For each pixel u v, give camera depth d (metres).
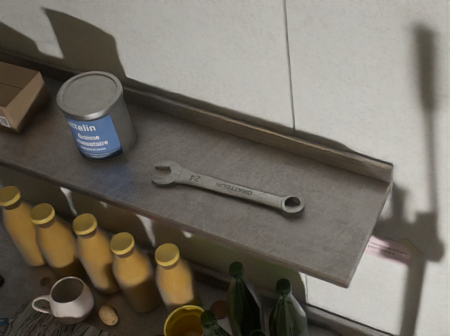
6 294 1.733
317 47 1.049
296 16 1.021
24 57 1.358
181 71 1.217
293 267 1.090
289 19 1.030
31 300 1.722
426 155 1.125
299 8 1.008
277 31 1.057
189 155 1.237
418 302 1.458
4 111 1.230
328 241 1.113
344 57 1.042
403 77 1.024
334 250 1.101
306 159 1.232
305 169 1.216
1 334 1.656
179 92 1.262
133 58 1.243
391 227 1.305
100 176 1.203
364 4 0.957
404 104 1.063
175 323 1.613
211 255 1.674
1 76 1.275
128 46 1.224
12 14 1.291
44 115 1.304
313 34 1.033
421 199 1.211
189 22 1.119
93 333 1.659
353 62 1.042
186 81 1.231
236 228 1.129
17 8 1.272
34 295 1.731
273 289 1.674
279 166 1.220
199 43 1.146
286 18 1.044
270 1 1.020
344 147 1.191
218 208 1.157
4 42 1.367
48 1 1.222
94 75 1.202
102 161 1.221
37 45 1.331
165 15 1.130
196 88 1.234
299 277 1.581
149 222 1.677
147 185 1.190
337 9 0.981
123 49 1.236
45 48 1.327
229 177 1.203
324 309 1.645
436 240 1.279
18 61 1.373
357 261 1.090
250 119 1.237
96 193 1.178
